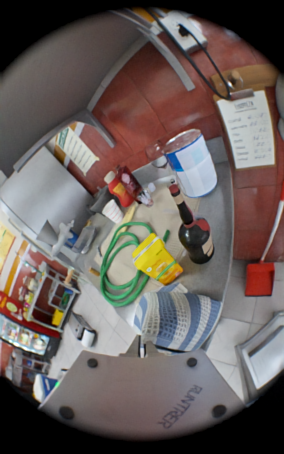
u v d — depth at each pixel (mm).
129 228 476
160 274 210
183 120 311
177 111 293
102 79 248
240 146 235
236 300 625
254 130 170
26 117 134
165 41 98
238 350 321
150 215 434
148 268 191
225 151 303
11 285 1293
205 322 129
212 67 121
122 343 957
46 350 1114
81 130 513
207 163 257
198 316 128
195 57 117
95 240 648
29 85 66
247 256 685
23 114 117
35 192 696
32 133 206
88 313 1552
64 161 840
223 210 250
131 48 138
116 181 513
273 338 180
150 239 205
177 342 95
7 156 158
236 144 239
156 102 294
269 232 415
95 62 142
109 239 534
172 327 101
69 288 1847
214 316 138
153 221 403
